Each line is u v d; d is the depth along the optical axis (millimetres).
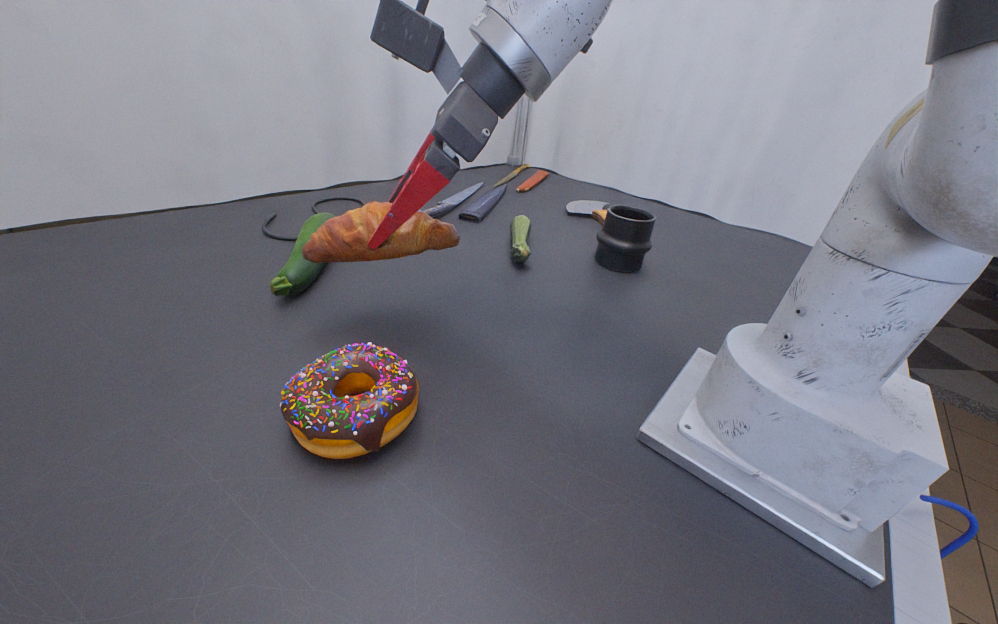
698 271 667
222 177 687
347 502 261
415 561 235
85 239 530
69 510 239
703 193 979
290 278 445
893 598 250
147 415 303
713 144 920
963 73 129
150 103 582
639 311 526
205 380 339
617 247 601
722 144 915
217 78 629
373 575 227
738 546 265
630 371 414
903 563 270
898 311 228
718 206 957
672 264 681
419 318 455
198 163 651
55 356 344
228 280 481
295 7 666
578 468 304
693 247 767
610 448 324
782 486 286
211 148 656
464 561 238
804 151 820
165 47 564
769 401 274
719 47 846
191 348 371
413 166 393
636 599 231
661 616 225
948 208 148
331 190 827
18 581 206
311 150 785
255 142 713
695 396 360
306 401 274
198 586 213
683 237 813
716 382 320
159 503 248
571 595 229
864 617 236
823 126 788
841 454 254
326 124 794
